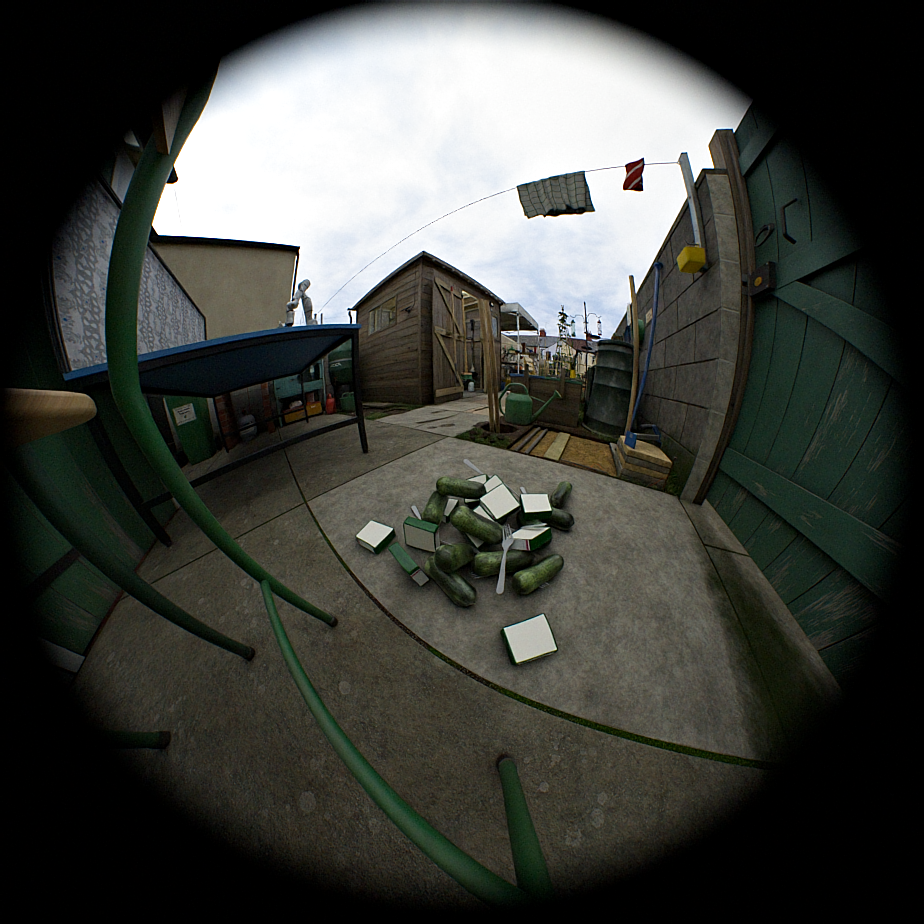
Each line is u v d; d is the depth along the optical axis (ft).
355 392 2.959
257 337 1.258
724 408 0.823
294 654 0.220
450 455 3.298
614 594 0.849
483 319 3.123
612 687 0.284
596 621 0.714
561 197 0.935
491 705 0.379
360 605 0.939
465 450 3.492
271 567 0.969
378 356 8.665
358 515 1.851
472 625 0.878
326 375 8.871
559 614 0.855
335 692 0.337
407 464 2.995
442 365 7.705
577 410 4.778
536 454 3.550
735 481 0.674
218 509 1.329
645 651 0.369
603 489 2.162
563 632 0.723
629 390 3.582
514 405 4.930
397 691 0.436
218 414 3.129
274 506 1.742
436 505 1.692
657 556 0.978
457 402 8.685
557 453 3.404
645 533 1.284
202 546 0.725
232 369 1.808
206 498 1.429
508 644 0.677
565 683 0.410
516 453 3.350
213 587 0.487
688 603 0.452
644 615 0.586
